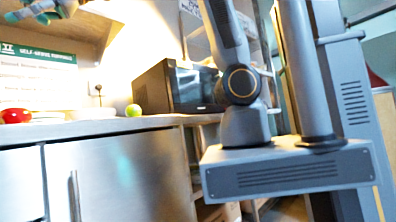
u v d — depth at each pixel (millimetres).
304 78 337
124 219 497
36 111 752
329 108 397
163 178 608
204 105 965
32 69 841
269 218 1477
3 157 356
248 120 455
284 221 1401
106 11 917
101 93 1039
